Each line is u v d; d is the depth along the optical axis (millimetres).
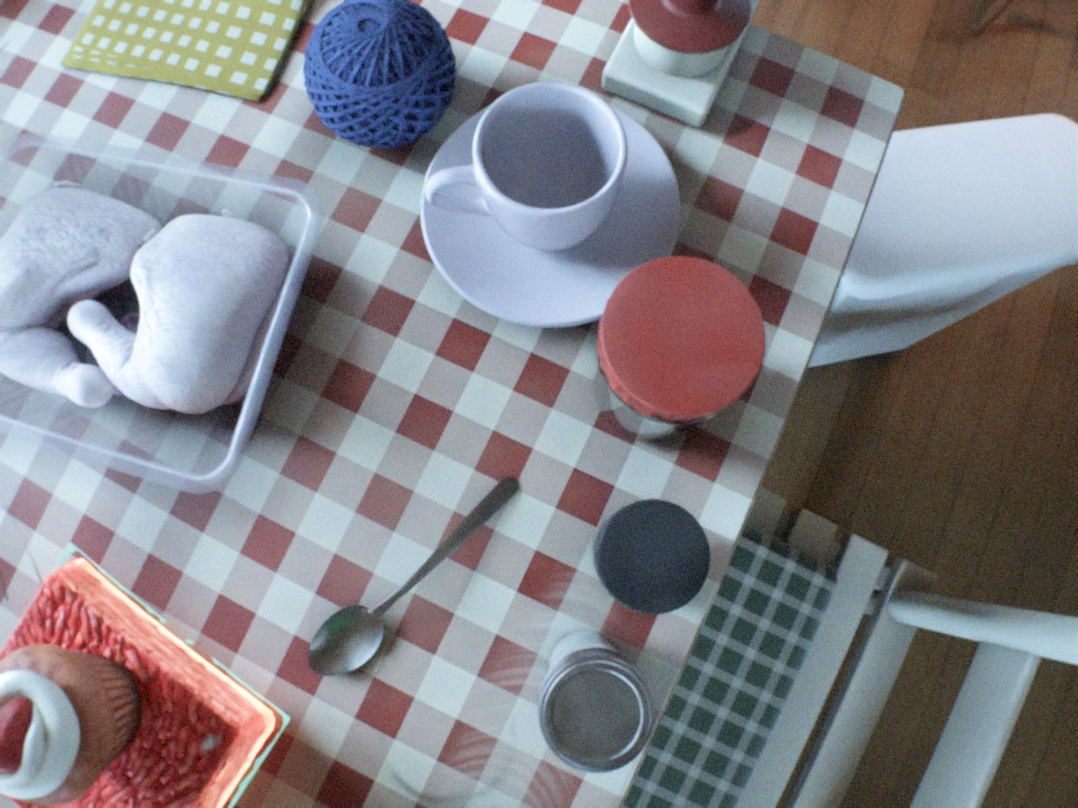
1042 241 671
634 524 260
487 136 329
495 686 344
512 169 370
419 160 403
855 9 1292
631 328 276
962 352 1147
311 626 350
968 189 684
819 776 605
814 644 630
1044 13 1295
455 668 346
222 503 364
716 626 597
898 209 680
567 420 370
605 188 312
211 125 411
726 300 278
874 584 640
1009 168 689
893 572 649
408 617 351
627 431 356
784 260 387
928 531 1088
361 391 375
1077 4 1301
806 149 402
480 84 413
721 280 280
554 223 317
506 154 359
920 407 1129
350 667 342
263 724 333
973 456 1111
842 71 413
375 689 344
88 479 367
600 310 359
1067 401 1127
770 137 403
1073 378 1135
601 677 249
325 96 350
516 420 371
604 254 376
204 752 312
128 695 306
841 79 412
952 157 692
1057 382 1134
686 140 403
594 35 419
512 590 353
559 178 381
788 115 406
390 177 401
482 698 342
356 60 337
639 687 247
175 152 407
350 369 378
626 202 381
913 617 594
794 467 1112
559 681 248
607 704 247
